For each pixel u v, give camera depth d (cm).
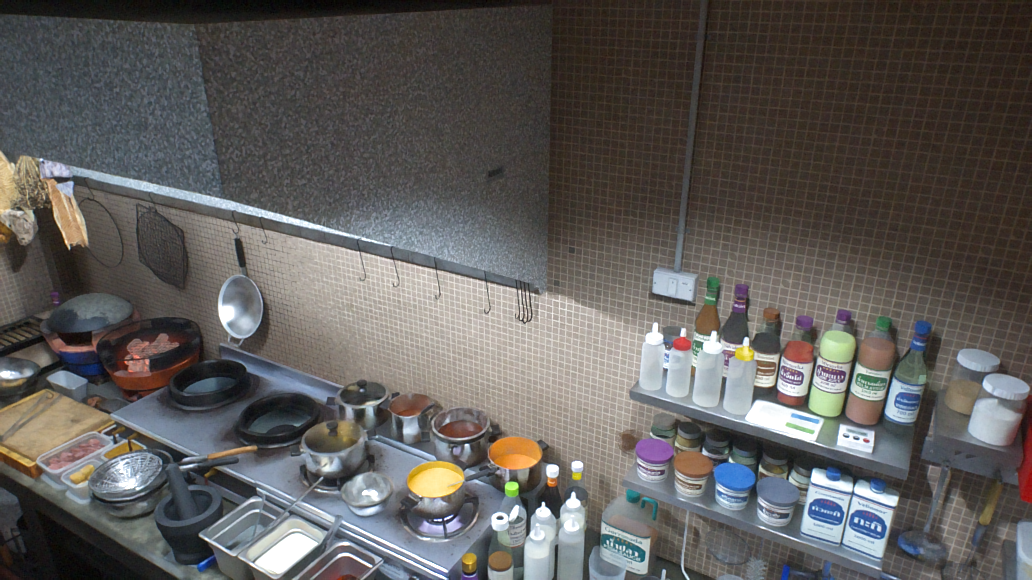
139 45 112.6
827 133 169.3
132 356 319.4
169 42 108.7
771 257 186.5
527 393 246.4
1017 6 143.7
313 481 243.6
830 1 159.7
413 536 220.5
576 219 212.3
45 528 292.4
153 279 342.8
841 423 180.2
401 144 150.4
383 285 264.0
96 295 341.9
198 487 243.1
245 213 285.5
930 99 156.5
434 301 253.6
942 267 166.9
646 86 187.5
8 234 295.7
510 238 199.6
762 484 191.3
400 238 156.7
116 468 268.8
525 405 248.8
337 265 273.0
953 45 151.1
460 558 212.8
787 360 183.5
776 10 165.8
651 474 203.7
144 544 246.3
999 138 152.7
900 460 166.5
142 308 357.3
